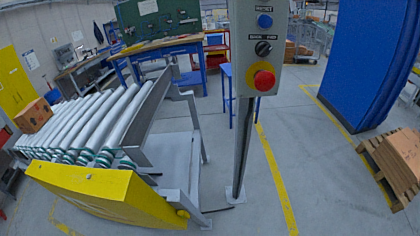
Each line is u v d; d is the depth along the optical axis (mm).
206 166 1160
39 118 444
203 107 1836
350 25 910
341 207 688
